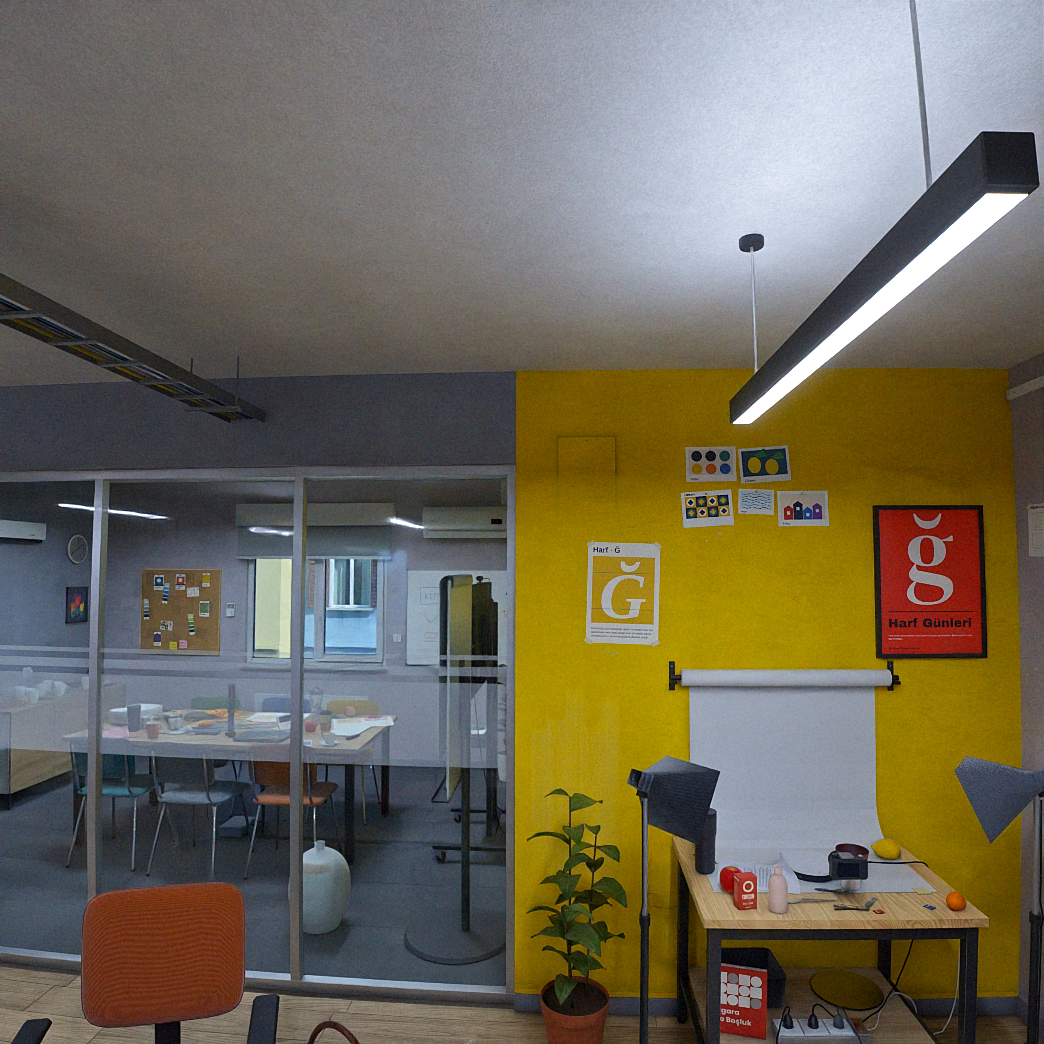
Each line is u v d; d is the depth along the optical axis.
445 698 3.325
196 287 2.043
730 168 1.429
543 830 2.828
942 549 2.777
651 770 2.230
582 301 2.174
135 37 1.044
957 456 2.808
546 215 1.637
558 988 2.352
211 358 2.748
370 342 2.571
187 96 1.192
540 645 2.875
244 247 1.790
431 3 0.997
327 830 4.768
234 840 4.546
